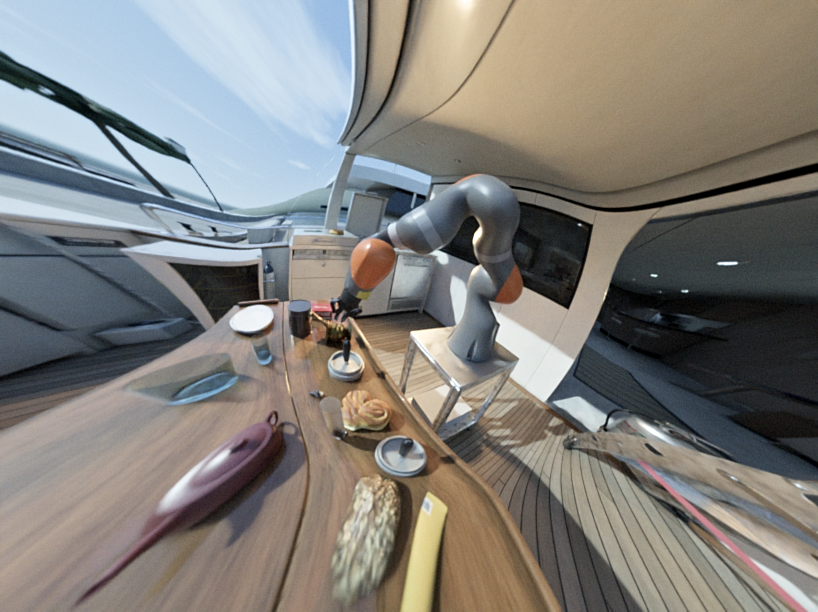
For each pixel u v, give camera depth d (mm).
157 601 207
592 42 496
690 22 492
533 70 534
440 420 783
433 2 500
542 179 1329
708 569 817
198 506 215
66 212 1104
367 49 670
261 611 200
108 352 981
